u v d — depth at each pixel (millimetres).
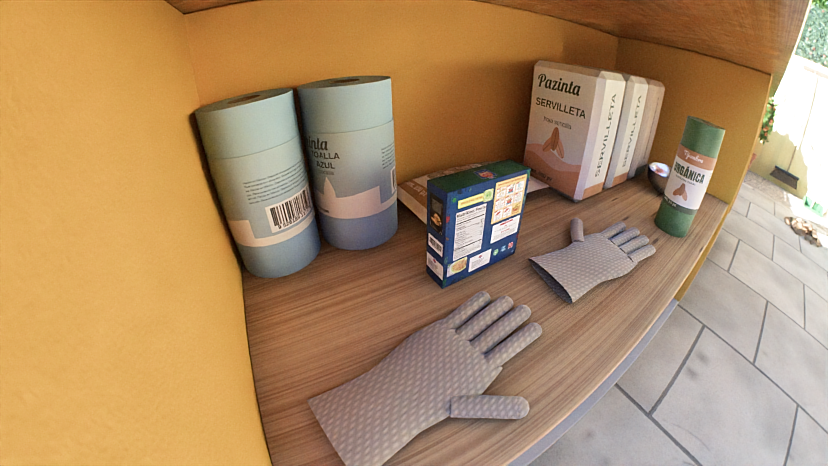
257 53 354
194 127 295
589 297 335
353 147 352
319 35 382
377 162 377
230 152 287
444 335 285
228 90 359
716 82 476
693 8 195
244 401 203
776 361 515
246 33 332
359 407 222
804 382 398
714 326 716
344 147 349
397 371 256
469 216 326
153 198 152
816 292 666
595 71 410
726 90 459
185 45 279
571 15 486
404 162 561
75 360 52
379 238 436
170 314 136
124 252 104
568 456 511
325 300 350
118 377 71
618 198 552
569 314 316
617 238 411
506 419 223
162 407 92
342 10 378
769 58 226
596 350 270
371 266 402
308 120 344
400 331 312
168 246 161
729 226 1227
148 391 87
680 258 379
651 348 710
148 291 118
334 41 397
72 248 66
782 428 337
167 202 175
